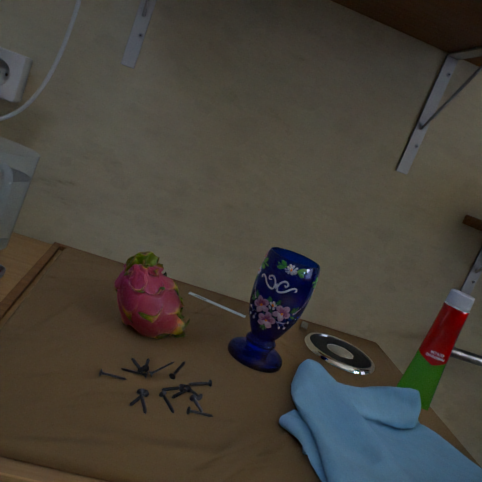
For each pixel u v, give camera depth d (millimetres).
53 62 816
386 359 893
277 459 492
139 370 551
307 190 913
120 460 413
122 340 608
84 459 399
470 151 928
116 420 460
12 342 519
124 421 463
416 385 729
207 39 832
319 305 970
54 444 403
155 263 616
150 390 527
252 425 534
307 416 551
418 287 984
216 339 711
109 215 885
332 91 875
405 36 865
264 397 601
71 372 506
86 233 888
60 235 884
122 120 849
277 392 625
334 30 850
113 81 832
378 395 653
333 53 859
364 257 956
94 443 421
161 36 824
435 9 704
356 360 807
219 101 858
